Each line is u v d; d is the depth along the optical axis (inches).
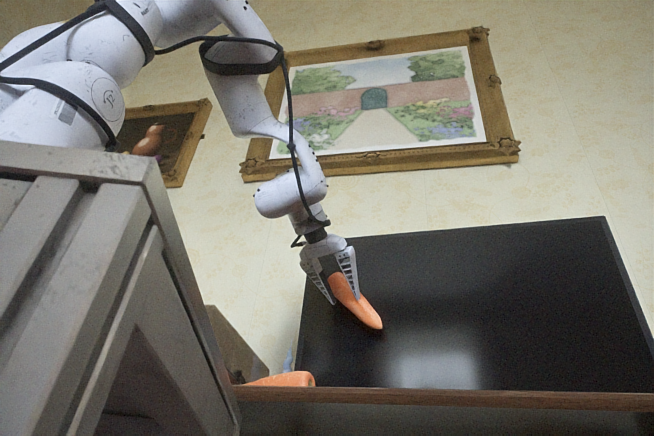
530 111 63.05
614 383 31.59
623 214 49.92
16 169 6.43
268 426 29.98
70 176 6.45
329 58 79.20
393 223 55.01
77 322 5.12
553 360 33.55
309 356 38.74
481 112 63.19
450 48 74.81
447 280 39.94
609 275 36.51
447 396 23.00
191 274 9.44
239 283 53.56
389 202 57.25
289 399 24.56
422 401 23.18
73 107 17.66
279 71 79.31
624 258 46.61
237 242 57.68
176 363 9.34
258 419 28.54
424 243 43.03
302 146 30.84
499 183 55.92
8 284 5.31
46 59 21.06
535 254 39.35
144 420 18.58
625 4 75.13
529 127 61.11
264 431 31.38
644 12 72.76
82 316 5.19
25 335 4.95
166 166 68.80
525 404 22.22
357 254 44.22
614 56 67.22
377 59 76.72
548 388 32.46
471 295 38.47
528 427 25.15
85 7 96.85
